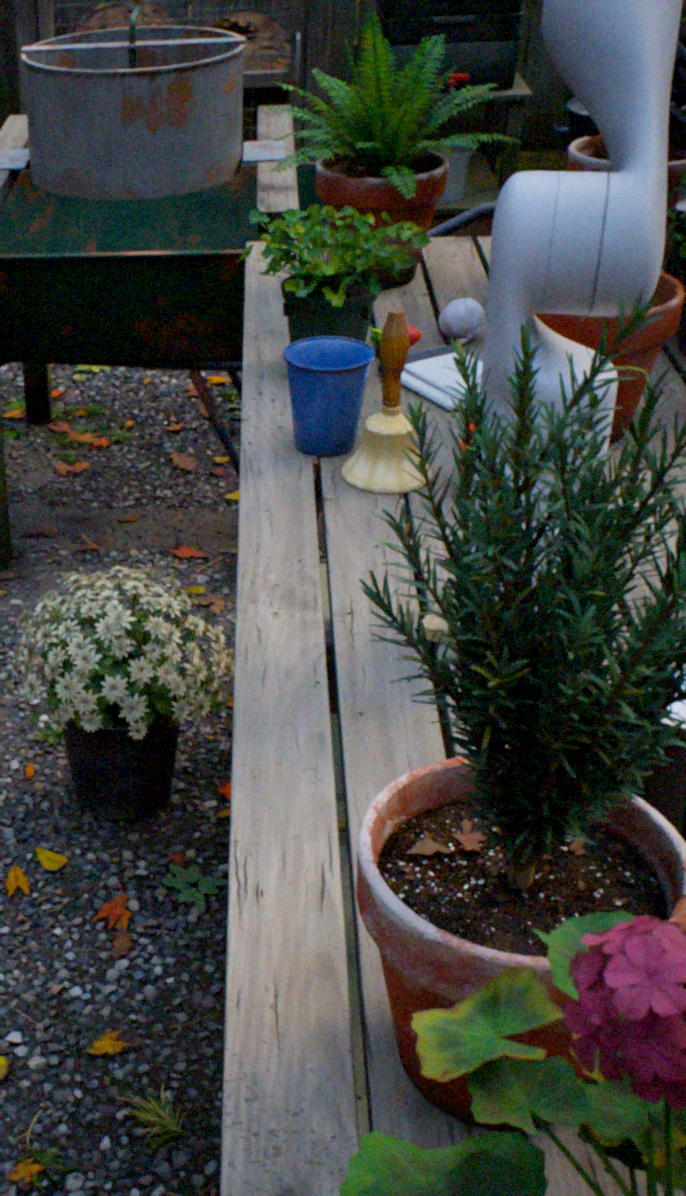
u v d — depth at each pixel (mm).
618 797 629
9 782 2331
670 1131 400
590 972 392
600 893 706
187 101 2608
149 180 2663
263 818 959
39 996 1933
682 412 1443
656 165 948
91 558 2931
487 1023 461
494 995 468
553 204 948
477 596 594
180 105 2606
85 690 2081
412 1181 493
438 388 1509
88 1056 1842
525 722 626
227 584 2809
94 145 2649
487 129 4775
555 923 690
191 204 3131
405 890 716
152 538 2981
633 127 966
